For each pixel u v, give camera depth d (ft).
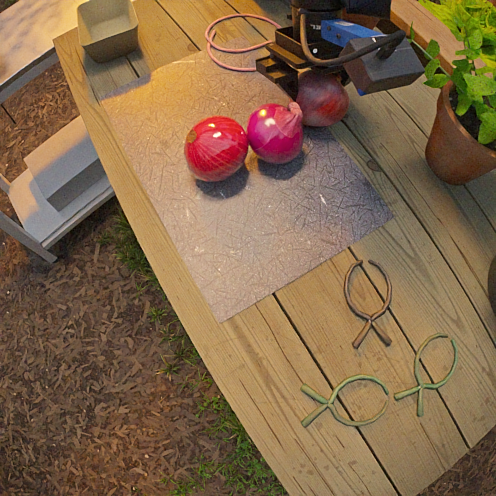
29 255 4.107
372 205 1.481
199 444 3.510
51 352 3.760
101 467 3.372
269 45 1.318
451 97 1.304
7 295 3.944
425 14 1.961
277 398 1.249
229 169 1.350
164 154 1.536
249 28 1.810
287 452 1.186
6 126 4.736
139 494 3.302
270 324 1.331
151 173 1.507
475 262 1.417
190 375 3.743
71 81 1.687
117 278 4.040
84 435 3.484
